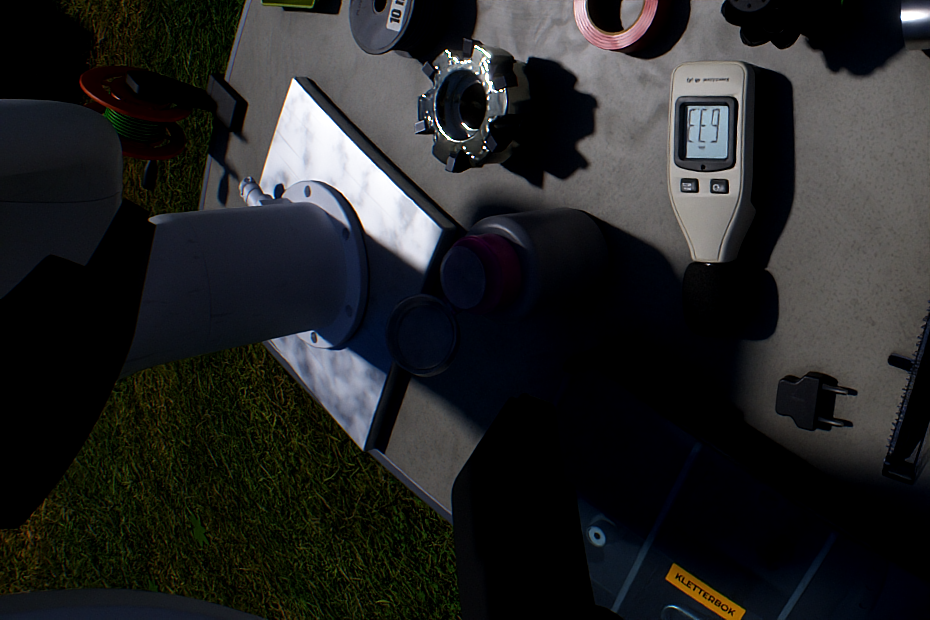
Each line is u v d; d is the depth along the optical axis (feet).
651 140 1.789
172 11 5.491
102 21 5.896
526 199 1.867
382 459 2.024
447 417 1.955
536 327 1.875
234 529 5.580
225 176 2.162
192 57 5.373
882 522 1.677
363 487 5.035
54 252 1.058
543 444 0.451
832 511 1.628
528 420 0.460
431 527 4.889
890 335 1.689
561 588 0.382
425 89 1.929
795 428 1.741
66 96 6.103
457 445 1.953
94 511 6.293
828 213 1.707
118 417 6.080
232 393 5.375
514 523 0.413
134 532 6.113
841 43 1.688
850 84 1.687
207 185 2.195
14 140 0.958
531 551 0.391
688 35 1.761
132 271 0.303
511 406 0.468
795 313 1.731
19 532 6.627
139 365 1.269
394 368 1.945
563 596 0.386
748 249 1.748
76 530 6.401
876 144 1.680
